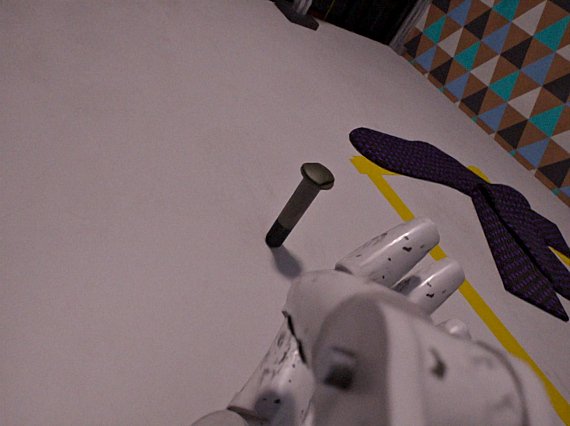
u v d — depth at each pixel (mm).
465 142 609
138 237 195
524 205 468
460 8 745
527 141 673
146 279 181
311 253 250
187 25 408
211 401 157
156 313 172
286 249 241
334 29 717
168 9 413
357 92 525
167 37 366
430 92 735
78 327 153
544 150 654
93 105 248
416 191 394
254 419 70
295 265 235
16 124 208
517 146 685
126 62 302
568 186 632
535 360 286
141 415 142
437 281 111
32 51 257
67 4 320
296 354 79
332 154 361
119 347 155
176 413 148
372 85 582
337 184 327
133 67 302
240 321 189
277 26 559
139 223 201
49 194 188
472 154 581
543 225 493
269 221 252
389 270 98
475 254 359
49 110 227
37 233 171
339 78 530
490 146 667
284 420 70
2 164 187
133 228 197
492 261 366
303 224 267
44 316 150
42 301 153
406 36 832
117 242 187
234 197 252
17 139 202
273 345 83
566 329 342
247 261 219
